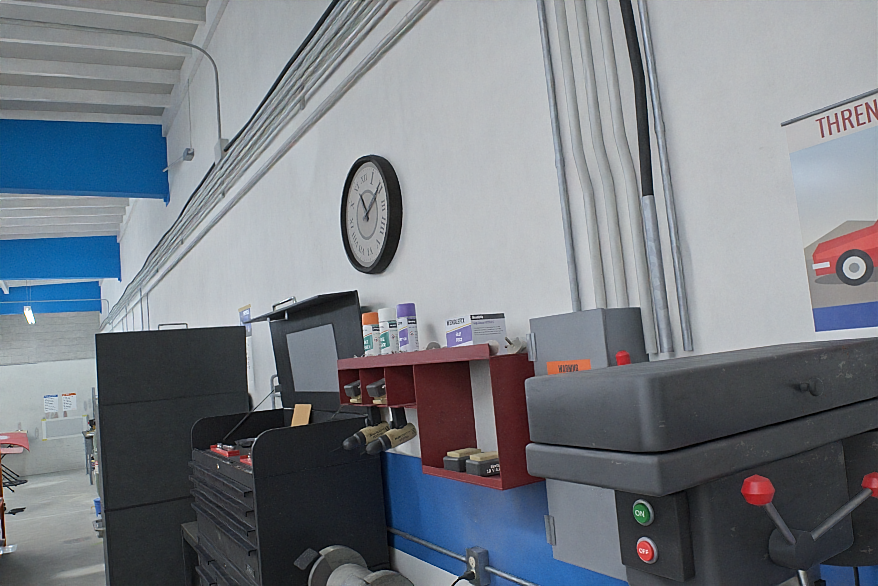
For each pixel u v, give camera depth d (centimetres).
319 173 320.5
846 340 102.3
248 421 354.4
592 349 144.5
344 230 284.7
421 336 238.7
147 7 488.6
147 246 881.3
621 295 152.0
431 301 231.7
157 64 595.5
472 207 207.6
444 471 181.9
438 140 223.9
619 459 69.8
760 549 78.4
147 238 878.8
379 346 242.5
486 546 207.3
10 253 1131.4
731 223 129.2
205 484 301.0
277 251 382.3
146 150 705.2
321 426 249.5
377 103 263.1
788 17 116.9
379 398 219.4
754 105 123.7
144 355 404.4
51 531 803.6
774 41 119.5
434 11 223.1
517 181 187.6
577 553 150.7
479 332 177.5
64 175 659.1
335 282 307.4
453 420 200.2
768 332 123.1
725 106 129.2
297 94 344.5
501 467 159.3
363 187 268.7
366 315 242.3
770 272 122.4
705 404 70.5
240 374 436.4
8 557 688.7
